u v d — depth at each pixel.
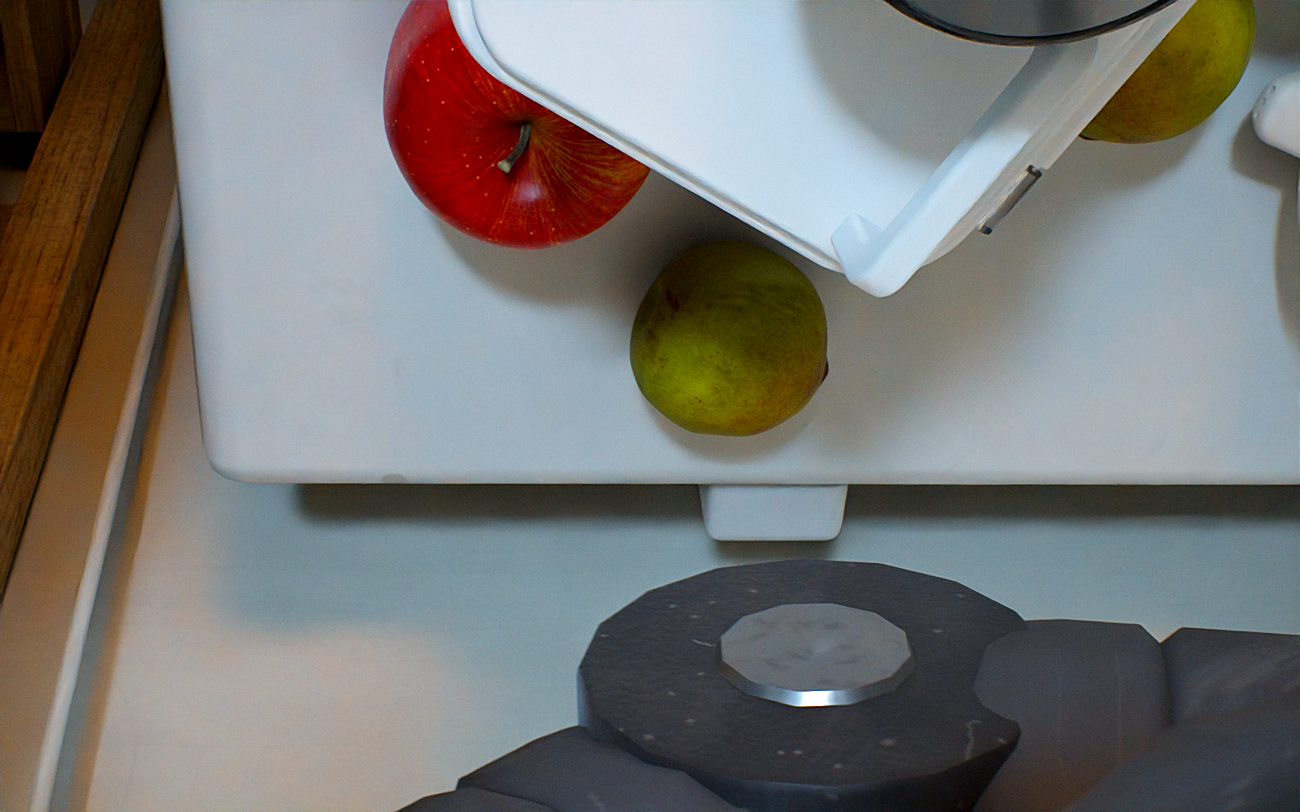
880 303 0.571
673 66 0.317
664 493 0.768
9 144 0.975
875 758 0.072
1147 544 0.759
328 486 0.759
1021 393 0.595
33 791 0.572
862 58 0.319
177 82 0.516
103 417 0.788
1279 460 0.619
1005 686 0.075
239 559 0.719
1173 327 0.584
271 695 0.661
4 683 0.658
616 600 0.713
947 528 0.760
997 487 0.784
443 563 0.724
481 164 0.466
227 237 0.541
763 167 0.330
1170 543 0.761
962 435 0.603
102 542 0.670
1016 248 0.563
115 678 0.663
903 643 0.079
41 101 0.914
